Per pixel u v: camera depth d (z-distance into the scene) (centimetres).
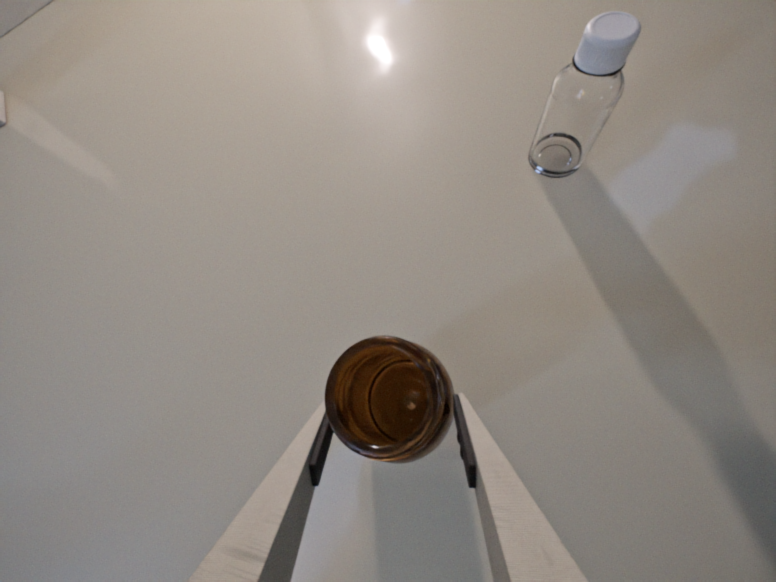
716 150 20.4
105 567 18.4
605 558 14.7
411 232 22.3
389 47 29.1
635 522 15.0
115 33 38.6
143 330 23.5
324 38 31.2
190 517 18.5
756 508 14.4
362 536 16.7
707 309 17.4
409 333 19.9
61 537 19.4
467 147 23.9
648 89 22.8
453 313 19.8
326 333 20.9
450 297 20.2
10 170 33.0
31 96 37.2
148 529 18.7
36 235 29.0
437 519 16.4
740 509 14.5
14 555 19.6
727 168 19.9
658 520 14.9
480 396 18.0
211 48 34.0
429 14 29.7
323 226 23.8
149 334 23.2
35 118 35.5
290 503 8.1
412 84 27.1
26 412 22.9
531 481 16.2
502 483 8.1
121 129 32.0
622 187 20.7
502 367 18.3
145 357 22.7
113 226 27.6
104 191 29.4
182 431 20.3
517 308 19.2
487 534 8.0
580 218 20.5
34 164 32.6
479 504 8.9
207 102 31.1
